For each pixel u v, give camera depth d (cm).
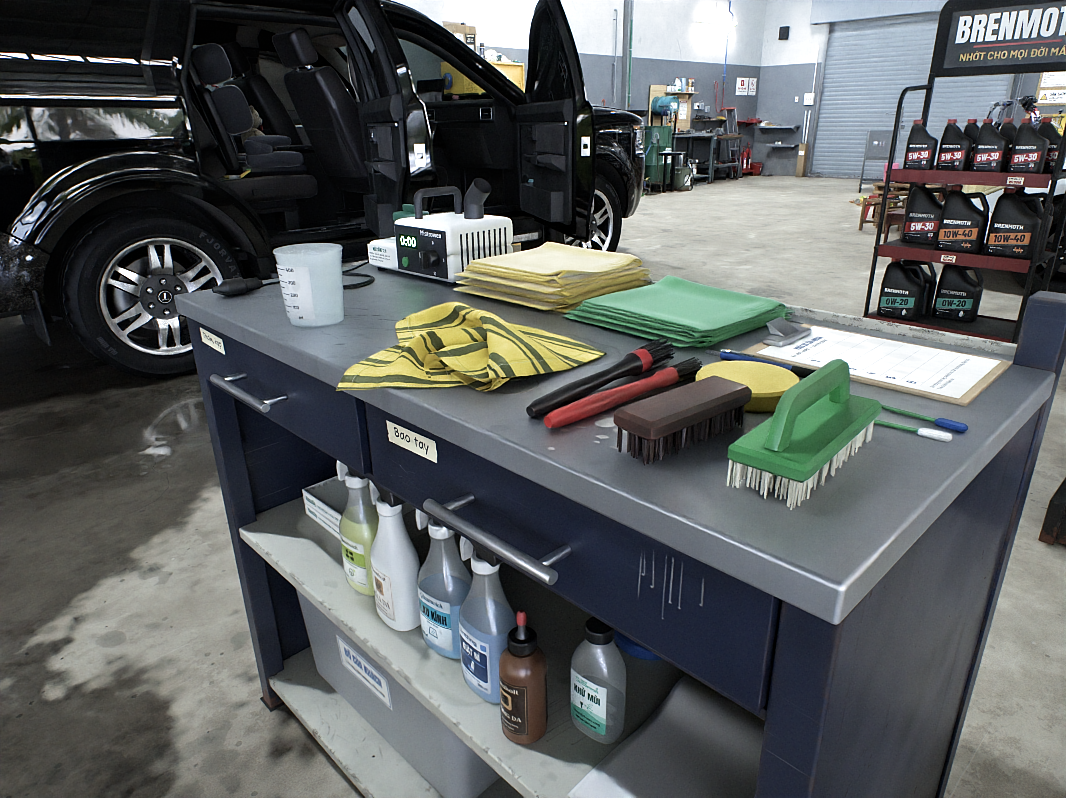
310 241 373.8
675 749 81.5
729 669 50.5
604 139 495.7
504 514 65.5
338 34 464.6
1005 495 75.5
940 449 58.0
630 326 89.4
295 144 457.7
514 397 70.2
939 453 57.3
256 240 343.5
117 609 175.5
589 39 1050.4
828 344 83.3
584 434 61.7
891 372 74.0
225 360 107.8
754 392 65.0
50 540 205.3
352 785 128.0
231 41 457.2
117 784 128.9
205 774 130.6
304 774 130.3
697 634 51.9
